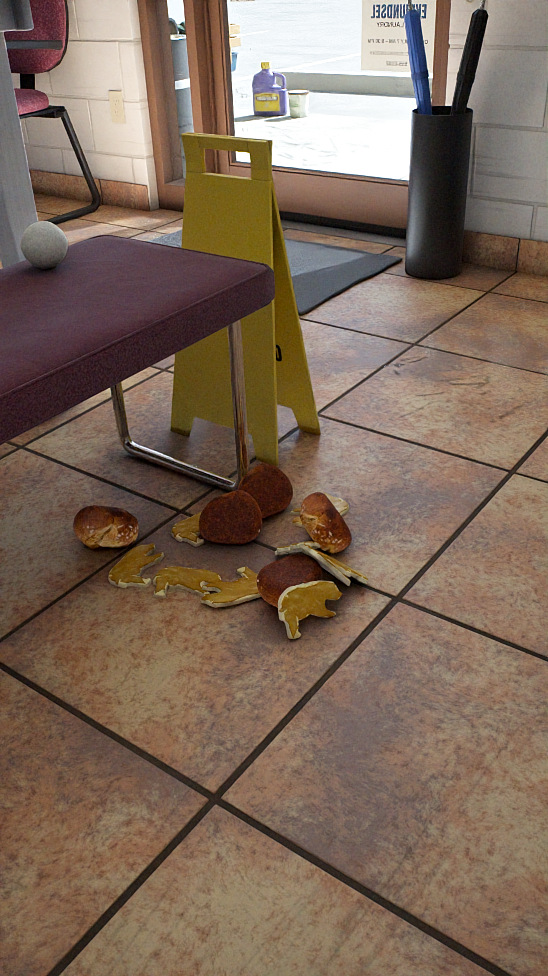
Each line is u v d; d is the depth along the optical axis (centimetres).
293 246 286.1
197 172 153.5
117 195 342.3
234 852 95.4
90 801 102.1
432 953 84.8
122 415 168.4
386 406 185.8
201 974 84.0
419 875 92.1
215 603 130.0
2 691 118.2
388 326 224.4
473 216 258.0
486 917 87.7
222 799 101.8
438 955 84.6
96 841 97.4
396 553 141.0
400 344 214.1
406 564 138.4
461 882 91.2
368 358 207.7
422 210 244.4
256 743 108.5
